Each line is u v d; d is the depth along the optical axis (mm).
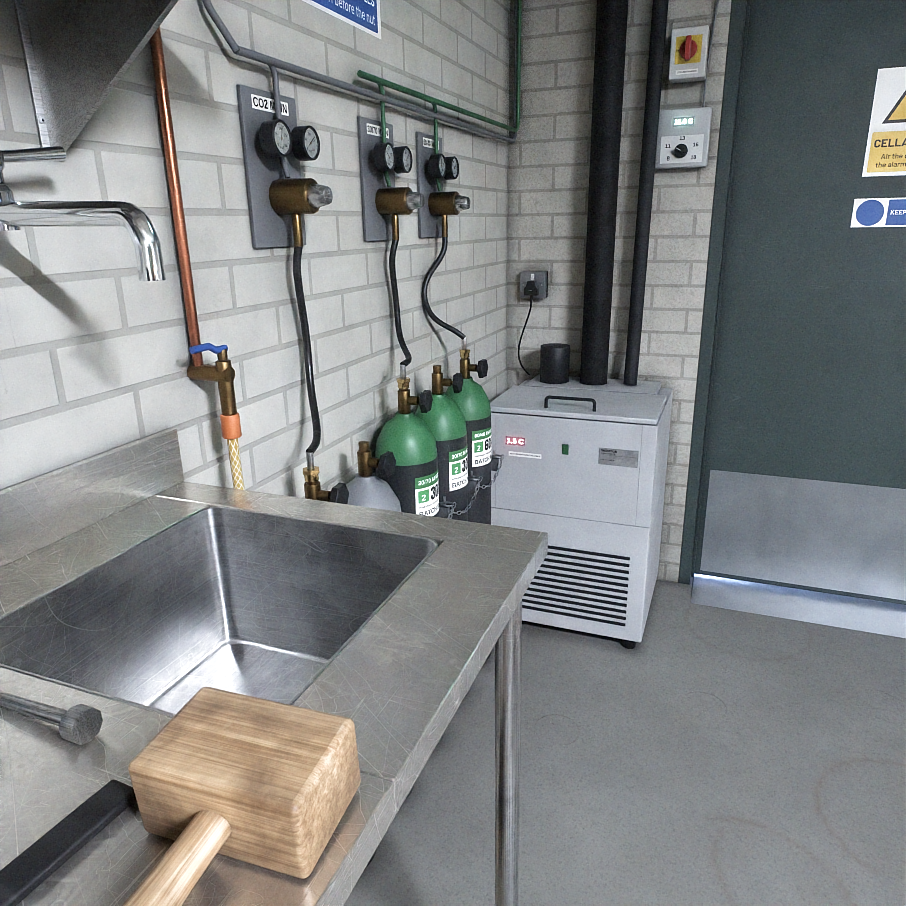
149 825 425
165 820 417
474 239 2099
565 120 2224
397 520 881
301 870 393
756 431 2358
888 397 2185
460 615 665
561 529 2099
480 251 2158
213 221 1056
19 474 802
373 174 1477
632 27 2082
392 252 1531
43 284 806
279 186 1152
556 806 1583
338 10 1308
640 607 2080
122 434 934
